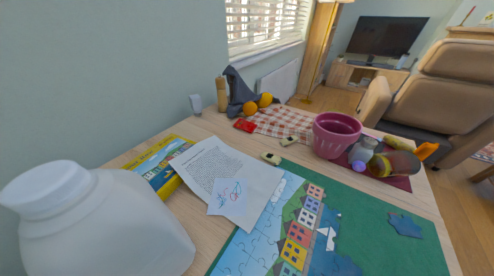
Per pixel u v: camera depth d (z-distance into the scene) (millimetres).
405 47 2376
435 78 1088
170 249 209
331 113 511
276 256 299
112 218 133
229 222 351
